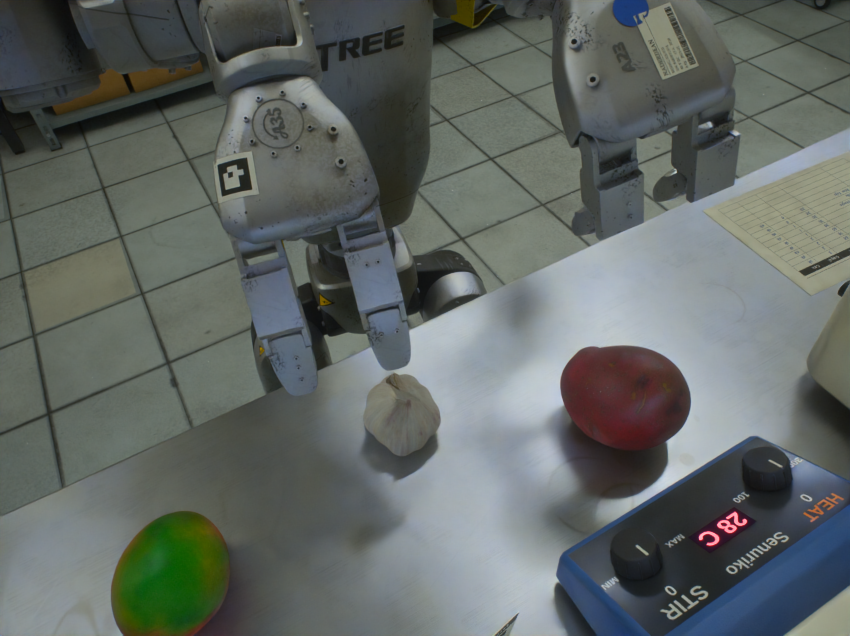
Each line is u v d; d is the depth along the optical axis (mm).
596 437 466
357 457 492
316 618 416
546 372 536
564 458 482
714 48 327
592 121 323
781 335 549
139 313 1868
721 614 332
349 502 468
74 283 1967
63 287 1958
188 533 384
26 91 393
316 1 561
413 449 474
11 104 403
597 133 325
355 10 572
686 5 328
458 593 422
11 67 386
